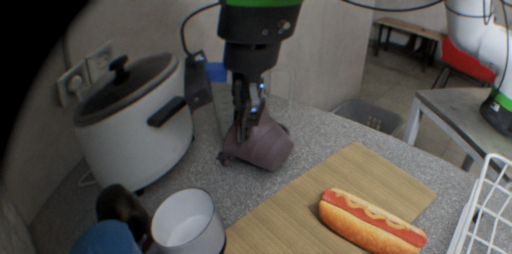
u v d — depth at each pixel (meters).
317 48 1.228
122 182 0.396
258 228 0.432
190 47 0.633
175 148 0.444
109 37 0.355
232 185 0.473
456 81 2.805
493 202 0.528
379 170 0.523
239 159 0.506
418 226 0.473
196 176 0.476
